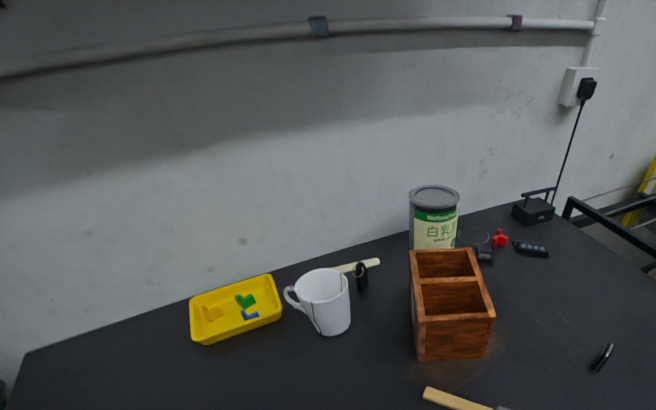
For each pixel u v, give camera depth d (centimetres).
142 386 51.4
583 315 63.3
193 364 54.6
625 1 66.5
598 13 63.8
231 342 58.0
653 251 73.8
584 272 72.4
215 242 62.2
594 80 72.2
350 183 67.9
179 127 46.9
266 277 66.4
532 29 62.2
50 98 37.3
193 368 54.0
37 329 55.0
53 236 47.4
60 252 49.4
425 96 62.4
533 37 63.5
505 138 78.6
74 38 34.9
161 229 55.5
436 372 54.2
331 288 59.5
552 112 79.6
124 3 35.1
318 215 69.4
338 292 59.8
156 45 37.8
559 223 86.5
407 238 80.4
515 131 78.5
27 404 48.4
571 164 96.7
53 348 56.4
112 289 57.7
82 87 38.2
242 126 51.2
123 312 61.7
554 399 50.8
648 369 54.6
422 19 50.6
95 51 35.3
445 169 76.9
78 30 34.6
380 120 61.6
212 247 62.6
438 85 62.0
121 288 58.5
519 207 84.0
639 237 76.7
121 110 42.0
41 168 41.3
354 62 52.5
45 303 53.0
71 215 46.9
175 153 49.0
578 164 98.3
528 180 92.8
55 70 35.8
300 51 47.9
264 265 71.2
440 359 55.4
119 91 40.5
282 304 64.7
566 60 70.8
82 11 33.7
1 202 41.2
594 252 77.8
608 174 109.4
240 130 51.5
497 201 92.8
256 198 60.5
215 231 60.8
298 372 53.9
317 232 72.2
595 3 63.9
